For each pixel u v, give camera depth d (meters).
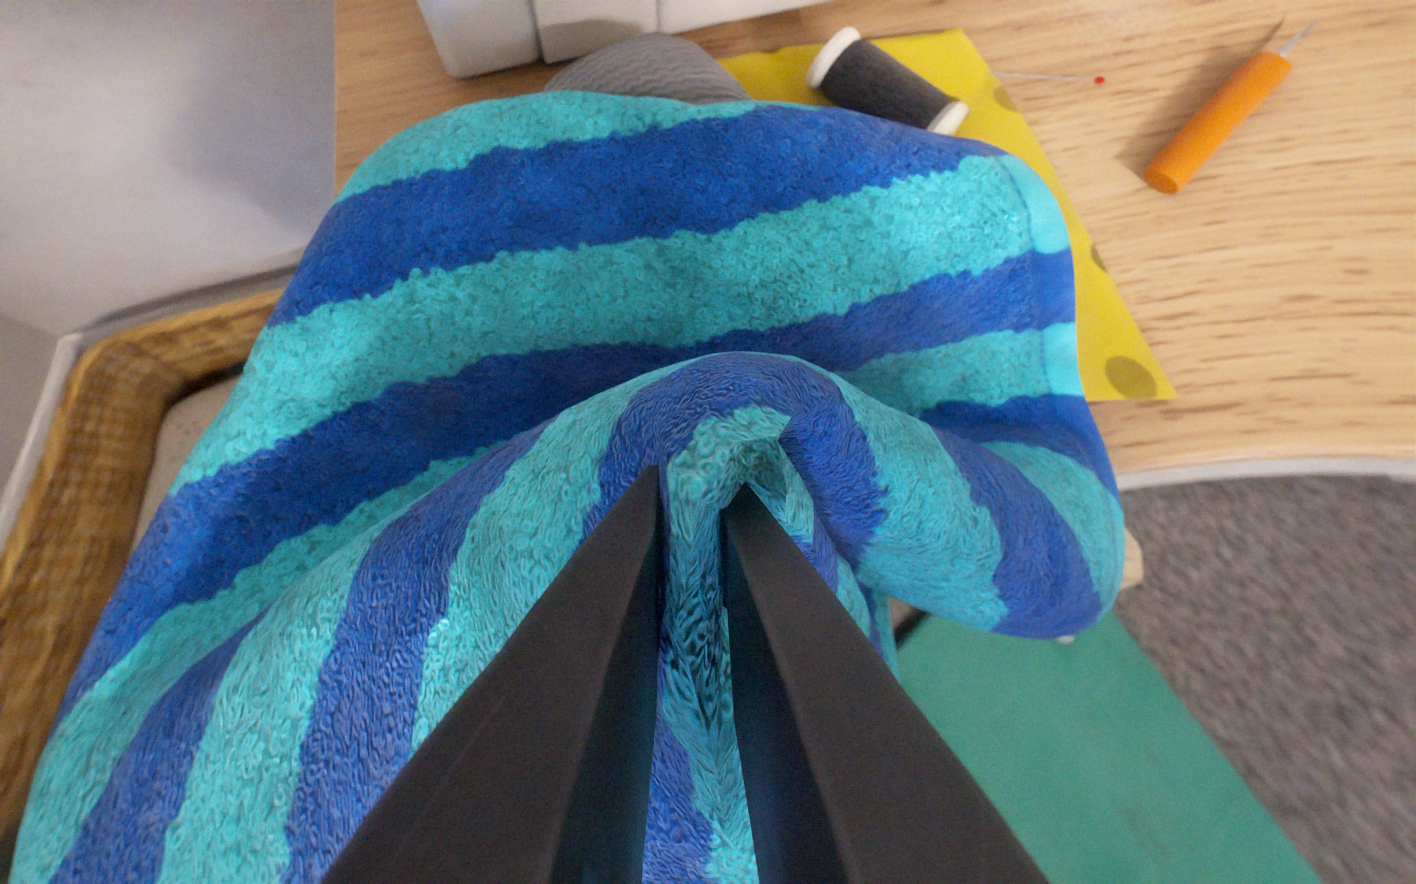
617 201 0.191
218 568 0.197
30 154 0.617
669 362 0.194
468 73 0.278
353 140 0.276
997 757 0.754
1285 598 0.830
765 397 0.108
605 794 0.073
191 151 0.660
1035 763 0.754
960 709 0.765
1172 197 0.256
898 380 0.212
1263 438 0.220
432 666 0.130
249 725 0.153
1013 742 0.758
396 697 0.134
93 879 0.167
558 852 0.061
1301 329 0.235
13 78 0.551
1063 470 0.196
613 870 0.076
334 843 0.141
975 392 0.216
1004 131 0.267
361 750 0.138
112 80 0.573
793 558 0.088
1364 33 0.291
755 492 0.107
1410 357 0.233
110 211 0.701
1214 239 0.249
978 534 0.154
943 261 0.193
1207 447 0.218
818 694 0.071
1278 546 0.848
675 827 0.107
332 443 0.199
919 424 0.154
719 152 0.190
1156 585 0.824
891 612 0.804
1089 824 0.744
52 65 0.549
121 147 0.635
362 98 0.285
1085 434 0.212
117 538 0.792
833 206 0.189
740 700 0.090
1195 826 0.751
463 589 0.129
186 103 0.611
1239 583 0.831
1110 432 0.219
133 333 0.782
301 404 0.197
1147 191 0.257
